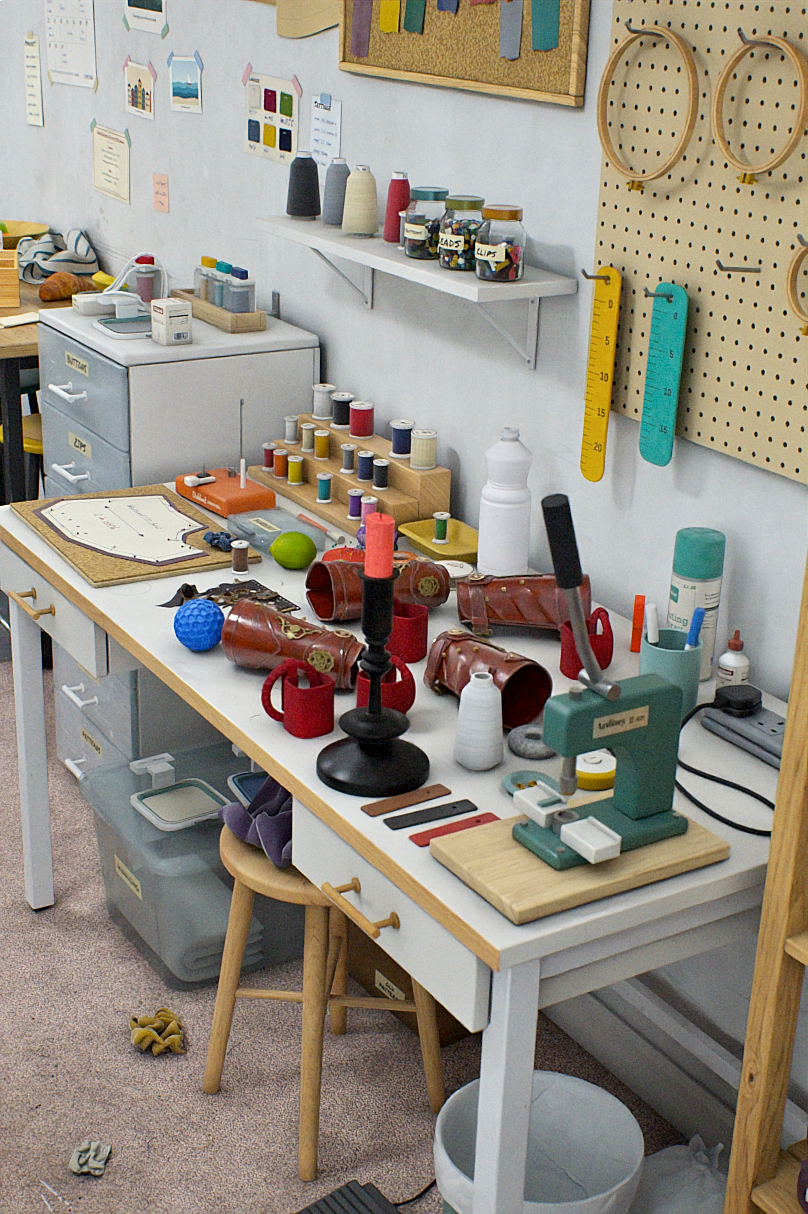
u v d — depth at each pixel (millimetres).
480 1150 1774
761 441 2122
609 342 2303
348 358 3023
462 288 2364
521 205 2507
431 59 2619
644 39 2182
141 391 2909
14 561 2716
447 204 2435
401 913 1789
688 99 2084
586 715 1687
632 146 2237
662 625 2389
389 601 1863
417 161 2726
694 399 2216
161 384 2925
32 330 3360
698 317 2183
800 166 1989
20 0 4092
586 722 1690
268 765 1993
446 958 1722
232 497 2773
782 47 1944
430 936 1743
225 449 3033
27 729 2905
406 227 2527
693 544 2154
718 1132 2452
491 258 2364
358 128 2863
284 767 1958
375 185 2677
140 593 2456
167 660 2232
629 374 2321
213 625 2236
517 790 1895
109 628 2372
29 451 3533
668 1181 2200
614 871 1716
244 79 3178
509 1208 1783
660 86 2171
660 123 2183
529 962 1674
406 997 2739
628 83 2223
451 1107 2104
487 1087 1739
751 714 2048
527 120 2461
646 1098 2592
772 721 2035
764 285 2072
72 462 3148
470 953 1679
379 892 1824
